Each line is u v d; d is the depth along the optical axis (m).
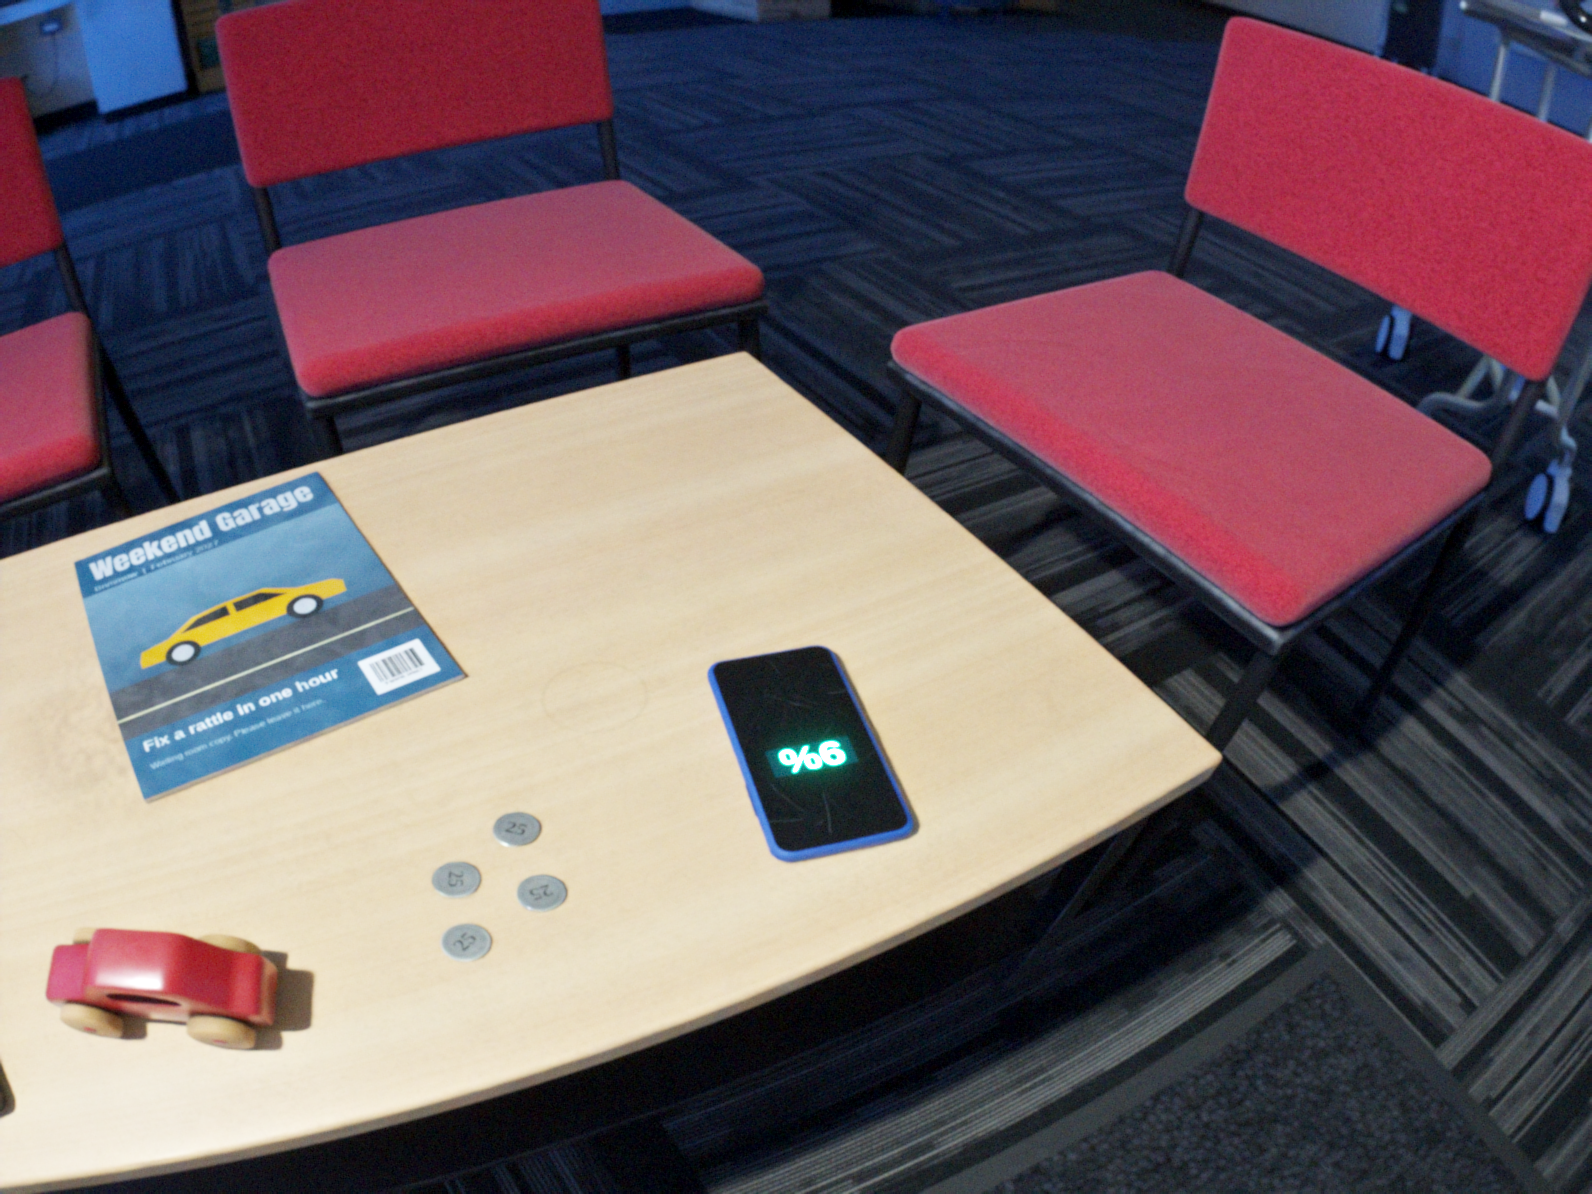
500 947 0.450
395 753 0.551
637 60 3.921
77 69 4.157
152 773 0.528
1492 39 4.528
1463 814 0.900
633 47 4.194
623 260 1.005
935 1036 0.787
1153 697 0.561
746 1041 0.668
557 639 0.622
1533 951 0.730
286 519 0.719
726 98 3.282
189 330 1.973
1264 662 0.646
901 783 0.525
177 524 0.719
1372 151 0.723
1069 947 0.851
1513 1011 0.679
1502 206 0.626
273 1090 0.377
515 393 1.681
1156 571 1.276
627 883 0.481
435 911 0.467
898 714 0.564
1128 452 0.713
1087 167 2.669
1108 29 5.125
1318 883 0.866
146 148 3.432
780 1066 0.655
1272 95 0.794
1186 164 2.765
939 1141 0.697
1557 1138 0.537
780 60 3.853
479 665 0.606
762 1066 0.650
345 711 0.570
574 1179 0.682
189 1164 0.346
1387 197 0.729
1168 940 0.841
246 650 0.611
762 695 0.568
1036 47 4.348
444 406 1.658
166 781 0.524
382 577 0.664
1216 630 1.181
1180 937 0.842
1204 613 1.206
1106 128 3.062
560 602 0.648
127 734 0.551
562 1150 0.706
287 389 1.736
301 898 0.470
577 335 0.951
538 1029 0.413
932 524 0.698
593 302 0.938
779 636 0.618
